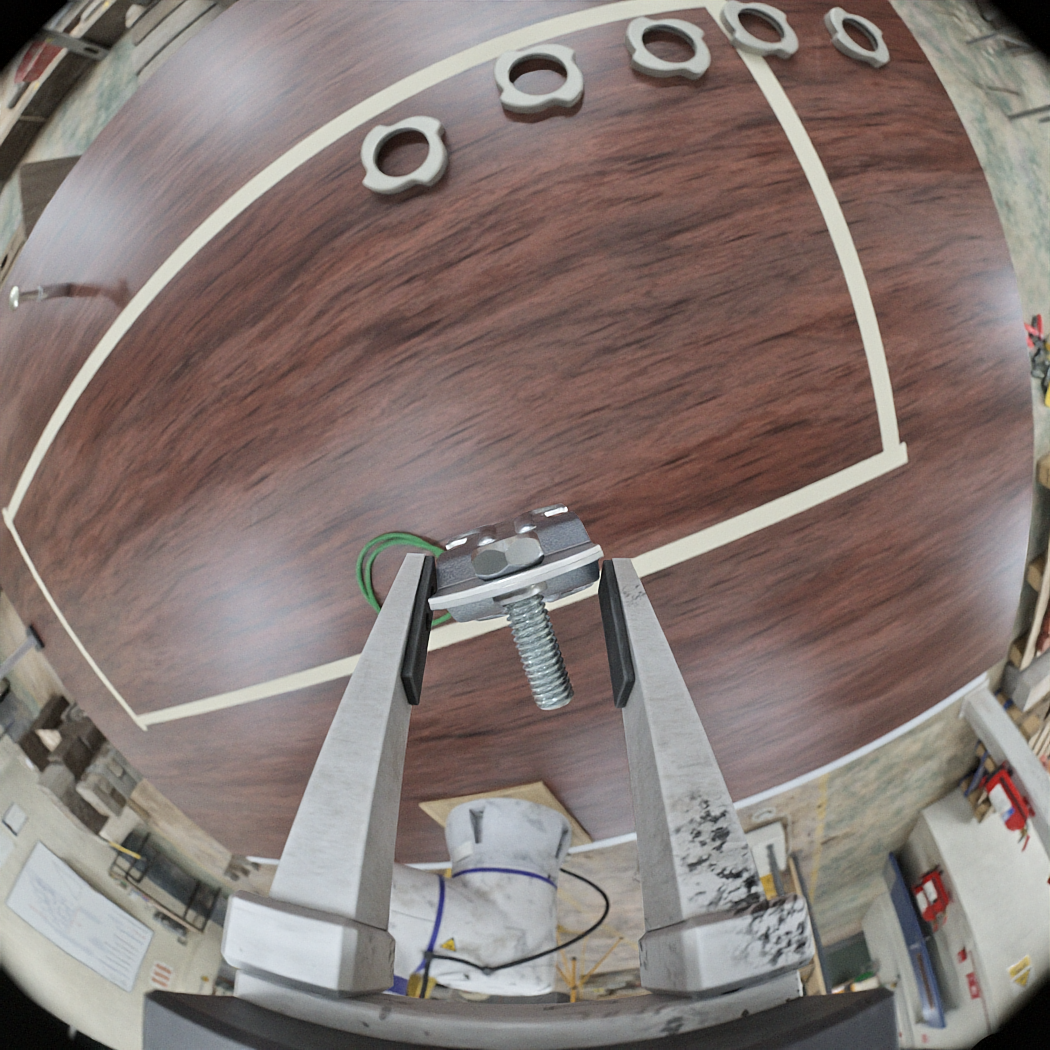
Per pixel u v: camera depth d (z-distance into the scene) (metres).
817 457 0.403
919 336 0.341
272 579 0.489
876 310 0.338
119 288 0.348
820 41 0.217
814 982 1.548
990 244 0.277
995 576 0.447
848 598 0.466
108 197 0.297
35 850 1.853
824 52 0.223
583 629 0.492
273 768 0.657
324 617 0.506
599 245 0.341
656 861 0.057
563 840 0.614
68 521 0.481
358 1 0.226
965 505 0.409
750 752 0.577
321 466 0.431
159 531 0.474
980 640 0.494
